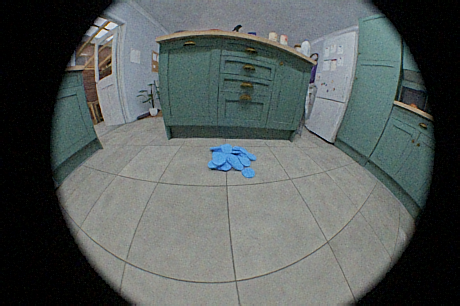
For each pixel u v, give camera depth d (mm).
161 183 391
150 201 290
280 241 244
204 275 128
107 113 836
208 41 439
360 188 421
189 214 302
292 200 408
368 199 315
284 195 435
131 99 1088
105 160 348
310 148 961
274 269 157
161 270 96
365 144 651
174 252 164
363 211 259
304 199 409
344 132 960
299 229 277
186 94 624
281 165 656
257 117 828
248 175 534
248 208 368
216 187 446
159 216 253
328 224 269
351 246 140
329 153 911
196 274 125
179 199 348
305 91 740
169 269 110
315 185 492
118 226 129
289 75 658
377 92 395
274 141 1000
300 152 851
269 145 905
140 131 886
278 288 98
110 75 538
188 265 143
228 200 393
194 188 417
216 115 753
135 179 351
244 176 532
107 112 827
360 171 615
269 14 950
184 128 816
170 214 277
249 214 344
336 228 240
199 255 181
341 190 436
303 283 94
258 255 203
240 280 129
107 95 676
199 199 372
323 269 114
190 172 502
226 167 554
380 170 448
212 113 738
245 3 720
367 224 183
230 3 721
